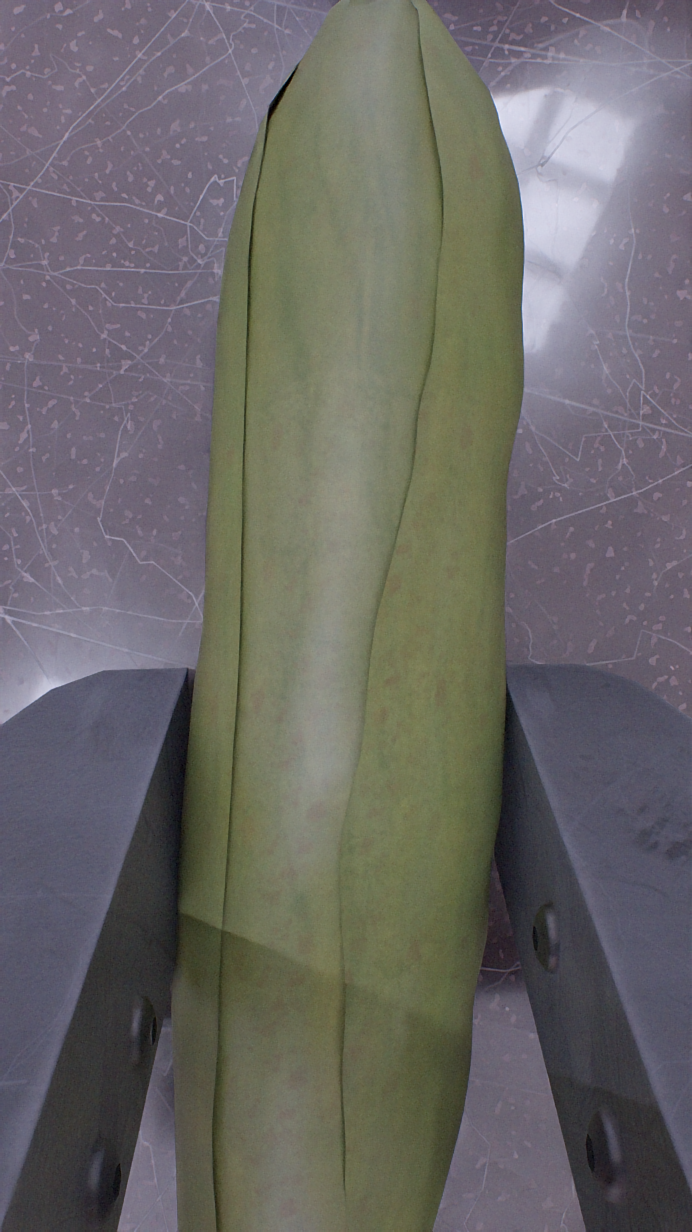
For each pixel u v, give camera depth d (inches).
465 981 4.05
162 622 5.15
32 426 5.19
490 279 3.89
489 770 4.01
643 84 5.44
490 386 3.88
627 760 3.78
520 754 4.08
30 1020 2.60
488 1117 5.04
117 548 5.17
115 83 5.33
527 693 4.31
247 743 3.83
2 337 5.22
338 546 3.73
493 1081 5.05
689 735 3.96
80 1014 2.70
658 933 2.88
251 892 3.79
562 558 5.24
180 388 5.23
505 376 3.94
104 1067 2.96
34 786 3.67
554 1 5.45
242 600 3.87
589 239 5.37
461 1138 5.03
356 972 3.75
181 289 5.27
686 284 5.37
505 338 3.95
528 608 5.22
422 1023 3.88
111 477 5.19
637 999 2.64
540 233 5.36
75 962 2.80
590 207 5.38
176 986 4.14
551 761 3.77
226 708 3.86
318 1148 3.81
